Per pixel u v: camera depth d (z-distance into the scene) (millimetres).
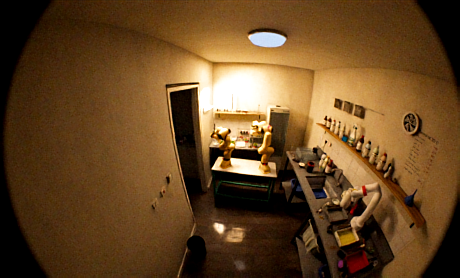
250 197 2529
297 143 2993
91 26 232
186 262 1324
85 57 282
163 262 876
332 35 558
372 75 876
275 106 2513
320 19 423
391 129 713
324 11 339
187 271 1202
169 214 1142
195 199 2437
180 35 799
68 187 262
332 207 1176
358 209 1020
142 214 757
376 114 911
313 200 1318
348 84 1339
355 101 1245
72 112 291
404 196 441
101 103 448
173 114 2967
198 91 1844
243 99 2701
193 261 1353
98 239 345
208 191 2656
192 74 1553
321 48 881
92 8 147
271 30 701
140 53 640
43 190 129
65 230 178
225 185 2837
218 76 2543
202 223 1963
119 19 332
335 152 1702
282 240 1661
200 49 1319
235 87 2612
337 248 742
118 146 592
